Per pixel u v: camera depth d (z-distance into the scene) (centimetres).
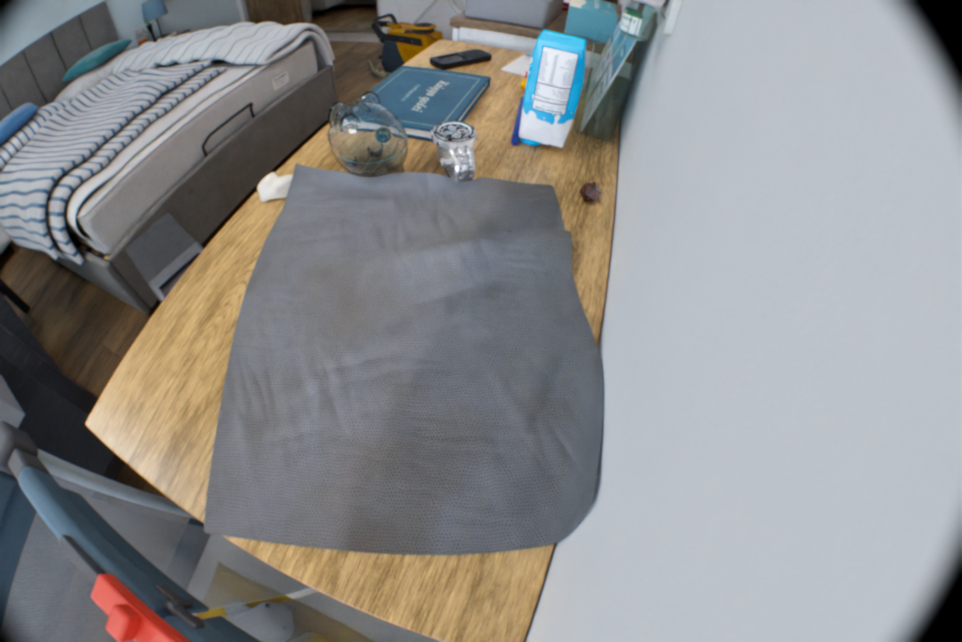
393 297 33.2
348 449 26.0
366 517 23.5
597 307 33.8
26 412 70.0
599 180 44.6
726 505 8.4
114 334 113.4
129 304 113.0
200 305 32.2
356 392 28.4
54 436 68.3
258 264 34.9
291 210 39.2
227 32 137.5
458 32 77.1
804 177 8.1
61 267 131.4
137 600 17.3
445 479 25.2
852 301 5.8
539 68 37.6
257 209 39.6
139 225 99.6
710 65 17.1
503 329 32.0
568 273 35.6
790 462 6.6
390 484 24.9
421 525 23.4
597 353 30.1
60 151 91.5
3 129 95.8
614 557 14.1
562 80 37.8
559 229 38.6
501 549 22.7
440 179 40.7
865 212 5.5
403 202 40.2
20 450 22.6
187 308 32.0
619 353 25.2
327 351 30.2
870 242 5.3
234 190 139.1
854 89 5.5
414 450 26.3
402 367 29.7
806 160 8.0
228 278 34.1
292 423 26.7
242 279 34.0
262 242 36.7
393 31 198.9
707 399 11.7
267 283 33.7
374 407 27.8
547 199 41.6
